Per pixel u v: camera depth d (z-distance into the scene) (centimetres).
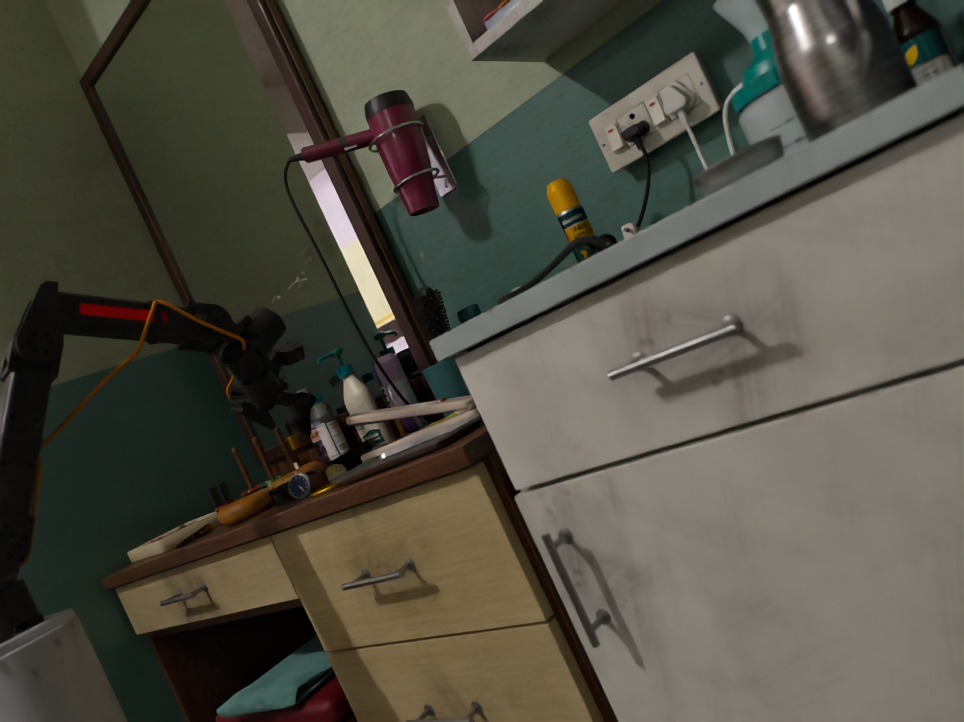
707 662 77.8
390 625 107.3
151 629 154.6
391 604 105.9
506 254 132.7
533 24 102.0
